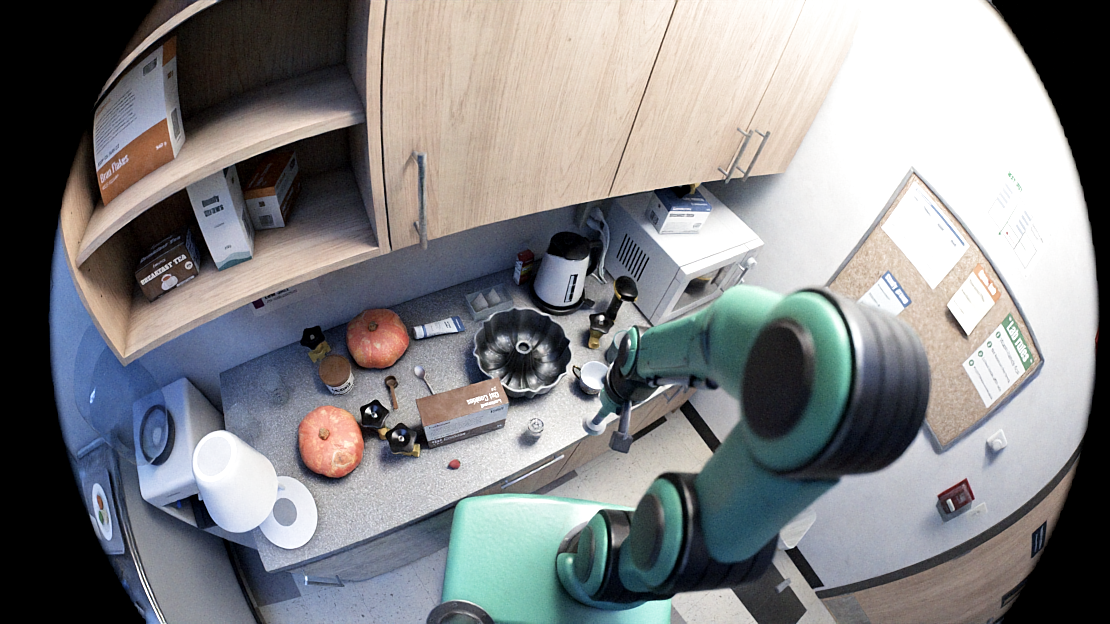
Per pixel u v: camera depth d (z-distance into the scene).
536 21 0.423
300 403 0.881
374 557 0.949
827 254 1.236
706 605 1.527
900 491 1.117
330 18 0.433
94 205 0.189
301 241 0.552
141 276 0.341
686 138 0.799
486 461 0.933
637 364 0.453
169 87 0.215
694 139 0.816
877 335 0.137
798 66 0.772
